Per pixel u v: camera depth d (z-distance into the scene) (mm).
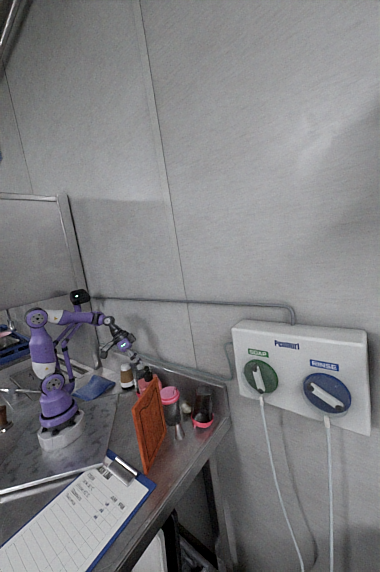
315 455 637
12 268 1021
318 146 496
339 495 617
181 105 689
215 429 743
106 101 896
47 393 753
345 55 441
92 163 1036
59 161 1223
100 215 1077
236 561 942
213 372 818
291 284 588
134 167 869
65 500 594
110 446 750
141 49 740
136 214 915
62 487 636
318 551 691
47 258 1132
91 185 1076
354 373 463
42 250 1116
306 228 542
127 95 820
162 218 829
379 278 474
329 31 449
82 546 492
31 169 1472
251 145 584
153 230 871
